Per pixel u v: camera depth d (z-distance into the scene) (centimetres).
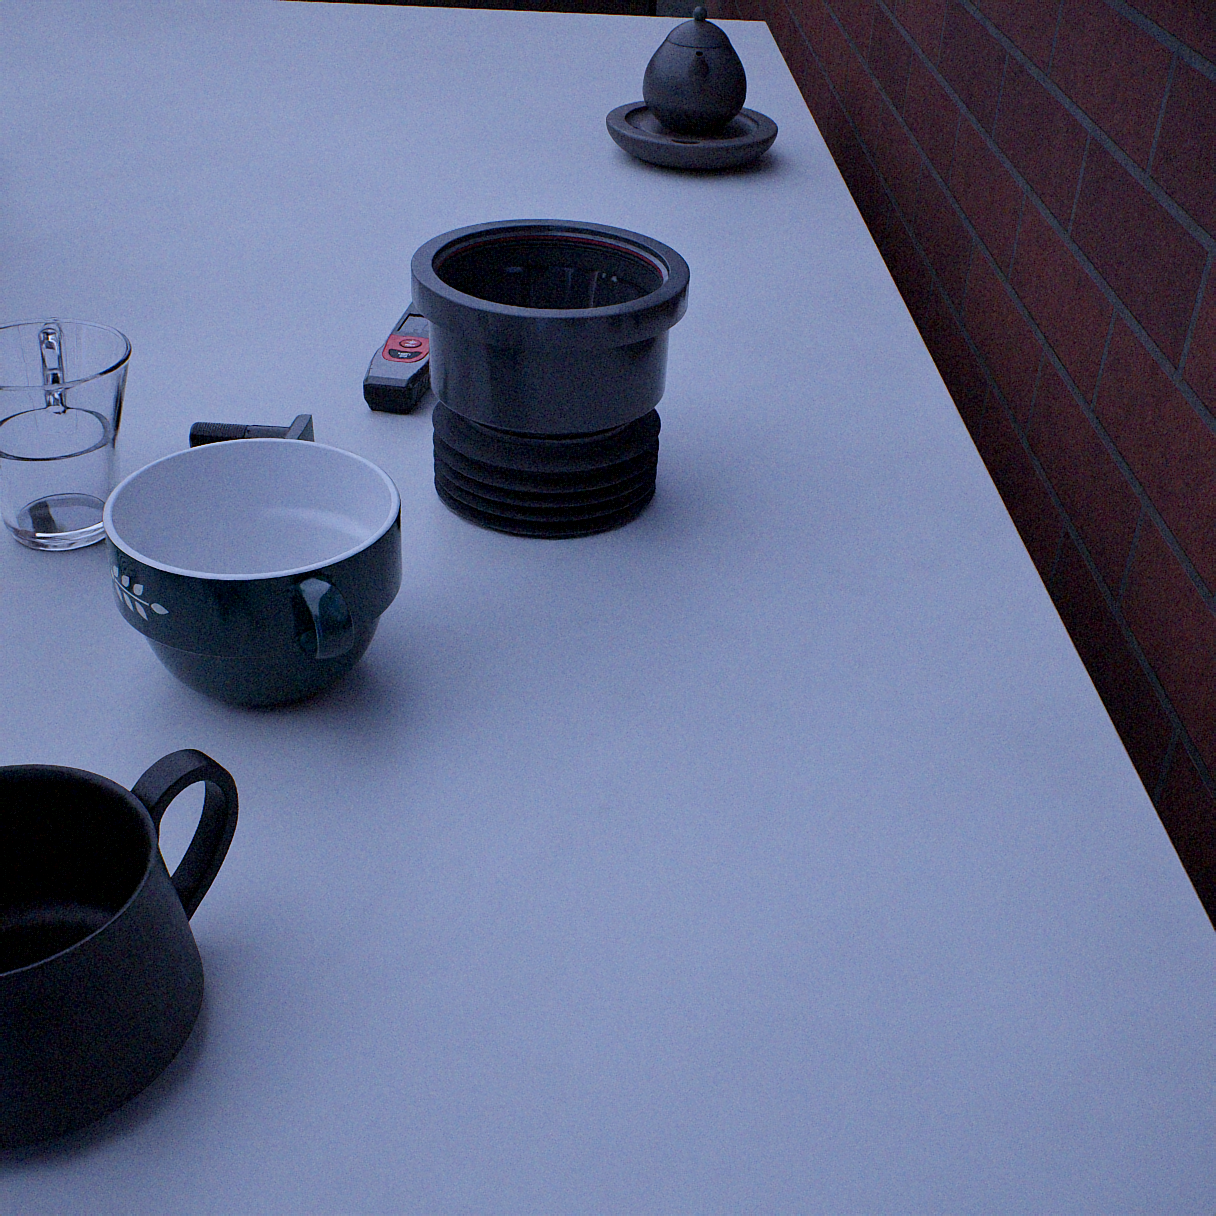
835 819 60.7
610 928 55.1
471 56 162.7
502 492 77.7
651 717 65.8
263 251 110.9
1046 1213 45.9
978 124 126.0
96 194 119.8
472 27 174.1
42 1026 43.5
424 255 76.5
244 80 150.3
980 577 76.9
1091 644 96.1
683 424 90.1
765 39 175.8
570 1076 49.4
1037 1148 47.9
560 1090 48.9
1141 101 90.5
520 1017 51.4
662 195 126.0
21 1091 43.9
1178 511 83.4
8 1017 42.9
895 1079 49.9
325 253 111.2
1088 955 55.0
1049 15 108.3
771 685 68.2
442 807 60.2
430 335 76.5
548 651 69.7
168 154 129.2
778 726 65.7
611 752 63.7
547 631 71.0
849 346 101.1
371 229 115.9
